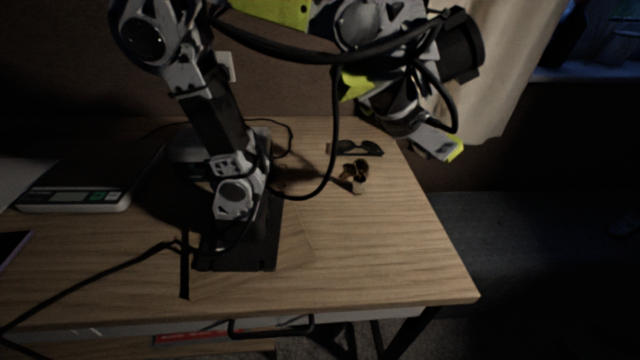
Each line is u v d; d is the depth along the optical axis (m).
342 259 0.450
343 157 0.683
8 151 0.646
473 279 0.821
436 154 0.321
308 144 0.724
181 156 0.528
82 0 0.624
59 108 0.792
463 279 0.430
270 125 0.797
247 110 0.845
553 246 0.861
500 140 1.009
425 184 1.140
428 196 1.032
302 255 0.434
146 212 0.513
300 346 0.993
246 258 0.416
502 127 0.865
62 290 0.390
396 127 0.329
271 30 0.698
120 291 0.392
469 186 1.171
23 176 0.571
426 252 0.467
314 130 0.784
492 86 0.729
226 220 0.402
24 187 0.545
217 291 0.391
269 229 0.462
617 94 0.913
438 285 0.420
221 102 0.304
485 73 0.711
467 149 1.027
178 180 0.570
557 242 0.871
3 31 0.652
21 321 0.353
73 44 0.683
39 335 0.440
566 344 1.034
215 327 0.479
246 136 0.363
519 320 1.098
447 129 0.281
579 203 1.019
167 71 0.263
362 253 0.461
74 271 0.414
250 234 0.425
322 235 0.487
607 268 0.840
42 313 0.365
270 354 0.904
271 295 0.397
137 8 0.218
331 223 0.510
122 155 0.600
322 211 0.533
